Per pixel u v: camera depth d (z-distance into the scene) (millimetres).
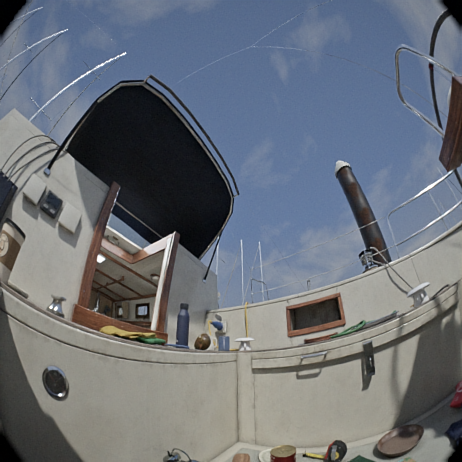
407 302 719
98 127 970
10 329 97
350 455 244
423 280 688
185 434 361
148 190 1634
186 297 1429
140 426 268
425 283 434
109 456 153
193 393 462
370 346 457
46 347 163
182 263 1501
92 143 1069
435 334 300
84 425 155
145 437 260
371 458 173
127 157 1301
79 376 205
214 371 587
